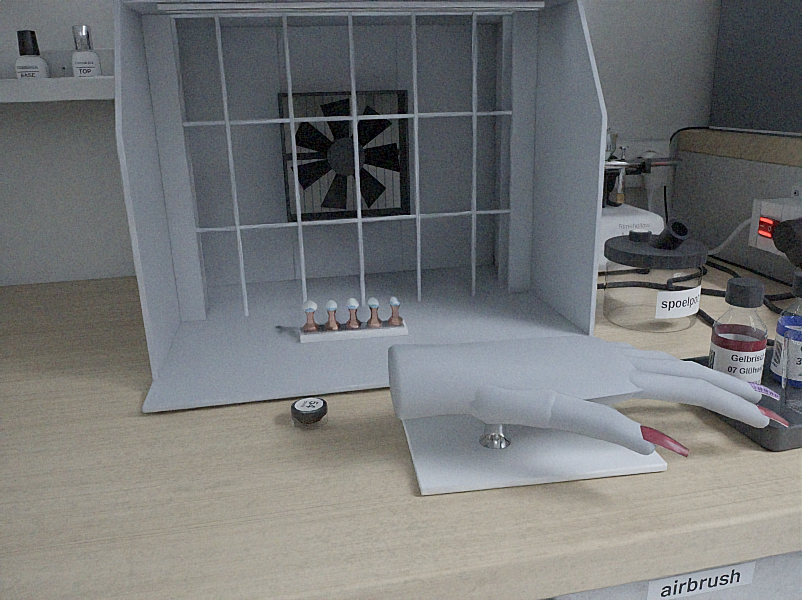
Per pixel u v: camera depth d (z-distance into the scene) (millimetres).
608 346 414
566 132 597
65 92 713
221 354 568
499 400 367
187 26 676
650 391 380
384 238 797
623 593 369
